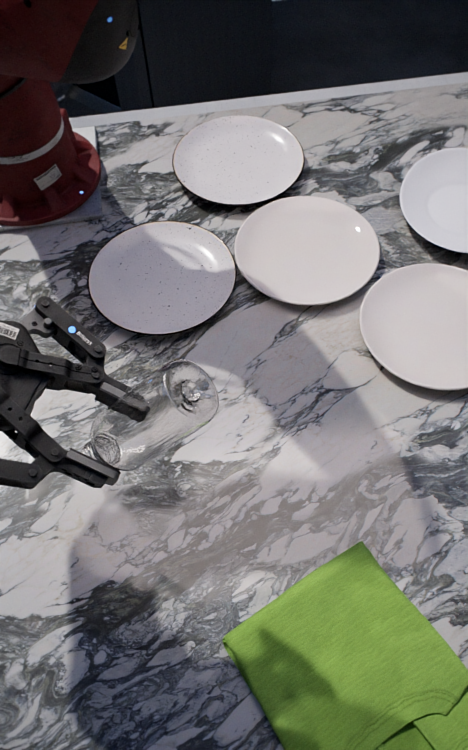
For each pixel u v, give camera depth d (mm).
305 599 703
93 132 1091
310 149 1076
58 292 936
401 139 1085
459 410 831
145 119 1124
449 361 859
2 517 770
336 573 714
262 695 656
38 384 455
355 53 2654
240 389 851
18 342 458
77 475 450
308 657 677
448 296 912
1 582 732
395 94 1143
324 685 664
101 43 678
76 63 691
